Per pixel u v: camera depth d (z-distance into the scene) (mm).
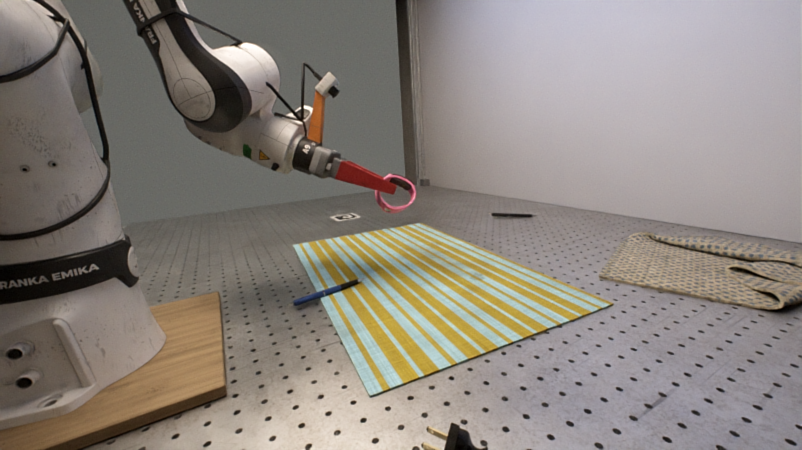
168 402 323
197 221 1228
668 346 384
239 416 320
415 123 1763
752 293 483
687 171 815
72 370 333
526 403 315
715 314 443
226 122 449
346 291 570
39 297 320
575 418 296
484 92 1356
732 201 752
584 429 285
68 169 325
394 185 573
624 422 289
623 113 919
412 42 1672
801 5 626
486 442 279
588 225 885
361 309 505
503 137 1306
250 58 485
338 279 622
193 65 408
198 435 301
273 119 553
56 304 326
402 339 423
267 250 832
